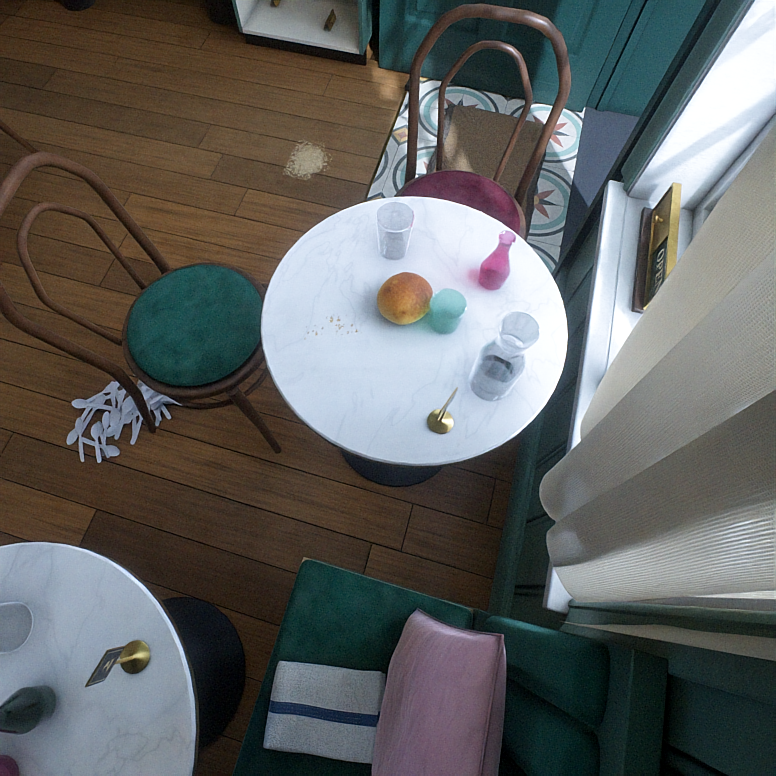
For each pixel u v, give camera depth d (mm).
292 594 1061
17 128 2199
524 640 786
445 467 1620
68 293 1875
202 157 2123
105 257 1934
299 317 985
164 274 1363
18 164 950
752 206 415
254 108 2231
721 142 1051
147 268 1914
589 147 2132
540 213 2000
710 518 387
